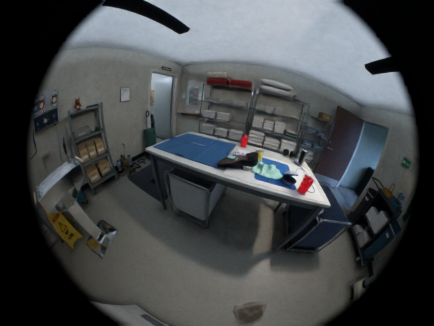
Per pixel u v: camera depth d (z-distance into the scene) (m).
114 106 1.363
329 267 0.560
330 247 0.827
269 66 1.897
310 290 0.393
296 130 2.319
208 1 0.358
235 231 1.210
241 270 0.772
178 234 1.058
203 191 0.904
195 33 0.975
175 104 2.984
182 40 1.150
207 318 0.275
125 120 1.706
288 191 0.646
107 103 1.200
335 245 0.823
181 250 0.895
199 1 0.348
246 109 2.578
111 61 0.860
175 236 1.026
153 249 0.810
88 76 0.613
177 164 0.874
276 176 0.782
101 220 0.794
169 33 0.884
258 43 1.102
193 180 1.590
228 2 0.371
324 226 0.643
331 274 0.453
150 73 1.787
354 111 1.475
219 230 1.201
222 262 0.846
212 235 1.128
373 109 0.863
